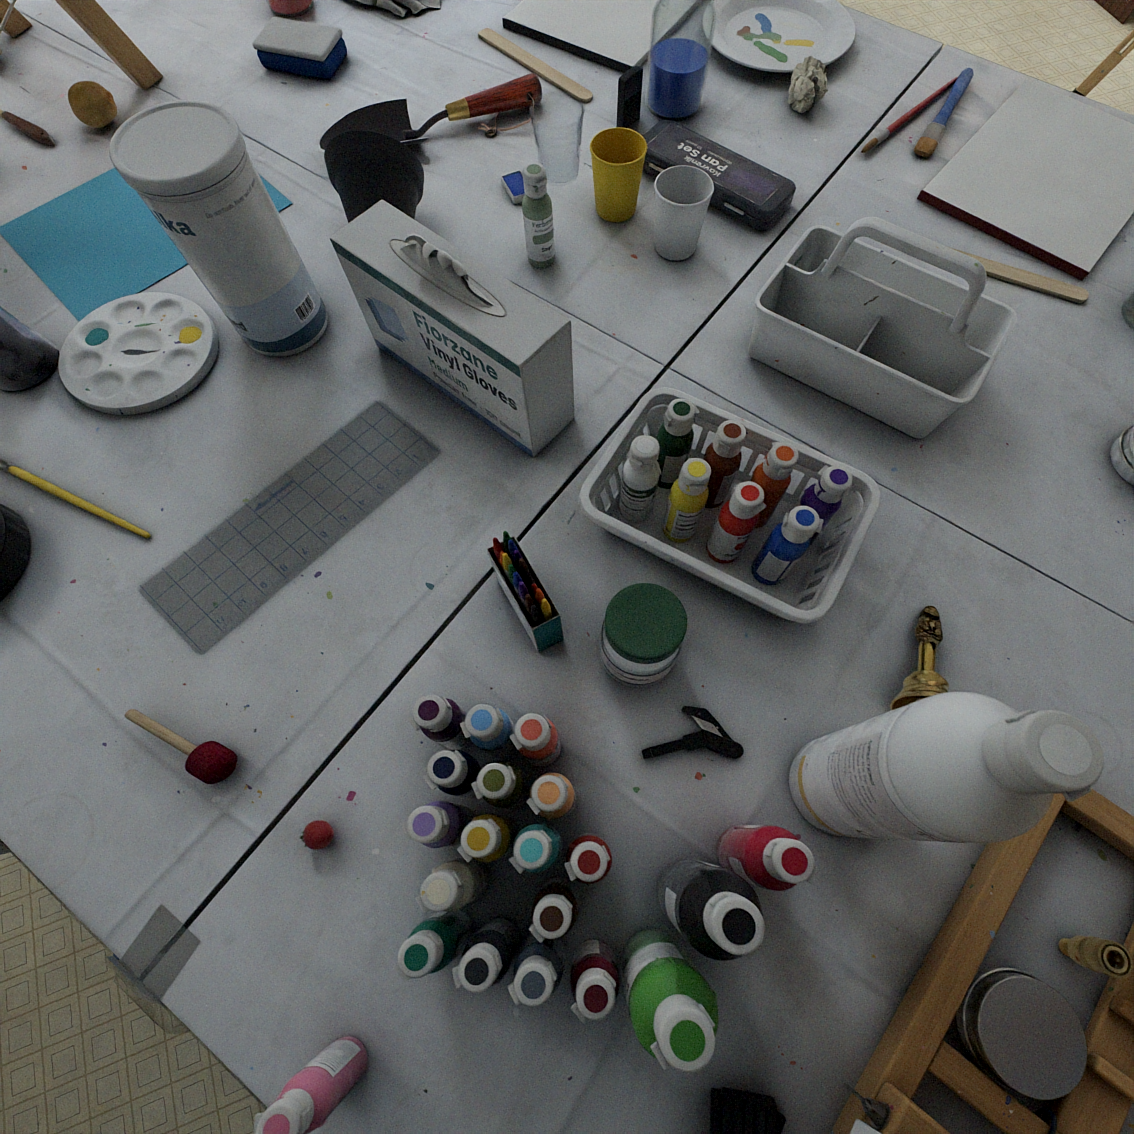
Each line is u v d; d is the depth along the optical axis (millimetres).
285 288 574
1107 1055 409
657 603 445
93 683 513
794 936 447
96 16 711
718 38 803
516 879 461
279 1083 415
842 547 505
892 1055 401
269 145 752
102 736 497
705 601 539
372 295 552
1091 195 707
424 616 534
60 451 594
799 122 768
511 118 771
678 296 665
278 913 452
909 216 709
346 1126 407
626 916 451
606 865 372
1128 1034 413
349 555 555
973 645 525
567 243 694
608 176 651
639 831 472
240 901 454
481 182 729
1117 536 563
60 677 515
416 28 837
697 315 656
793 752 494
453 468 588
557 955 384
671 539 552
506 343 480
